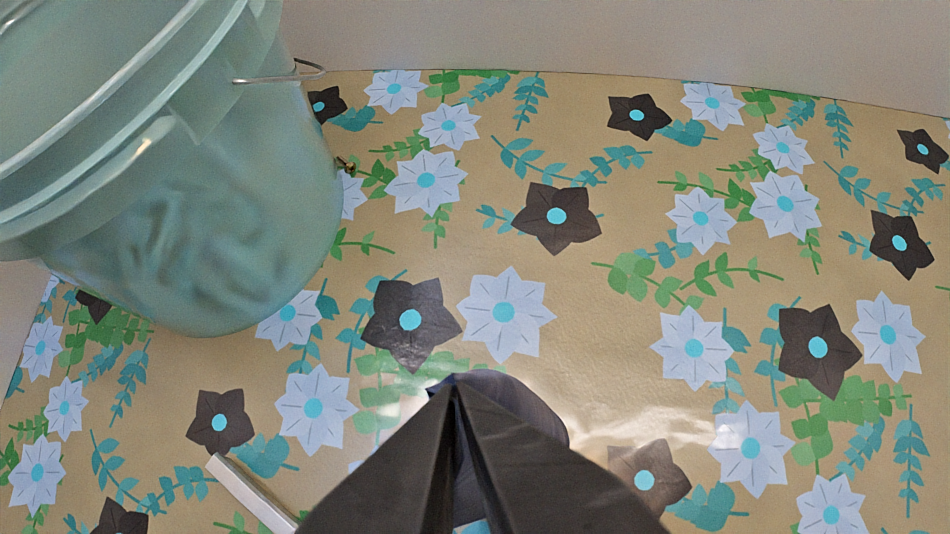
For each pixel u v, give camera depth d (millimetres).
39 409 420
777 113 498
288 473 380
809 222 436
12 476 389
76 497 377
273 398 410
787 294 407
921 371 358
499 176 490
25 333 458
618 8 459
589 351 404
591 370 397
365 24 516
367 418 396
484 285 440
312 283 457
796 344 386
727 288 416
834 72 469
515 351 410
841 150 469
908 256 407
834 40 432
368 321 435
